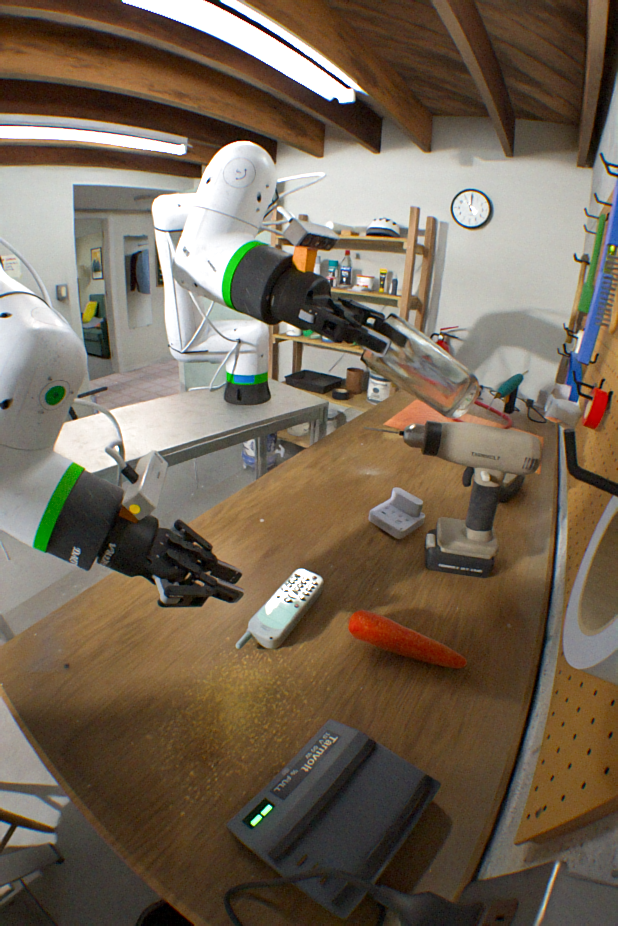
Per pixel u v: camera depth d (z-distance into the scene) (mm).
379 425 1096
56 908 495
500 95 1052
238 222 451
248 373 1141
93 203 3145
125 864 673
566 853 140
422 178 1860
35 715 325
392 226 1881
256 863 235
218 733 351
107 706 358
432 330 2252
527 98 1156
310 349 2813
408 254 1802
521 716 363
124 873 648
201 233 450
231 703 383
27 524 315
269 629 452
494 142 1542
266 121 1617
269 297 453
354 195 2128
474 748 336
